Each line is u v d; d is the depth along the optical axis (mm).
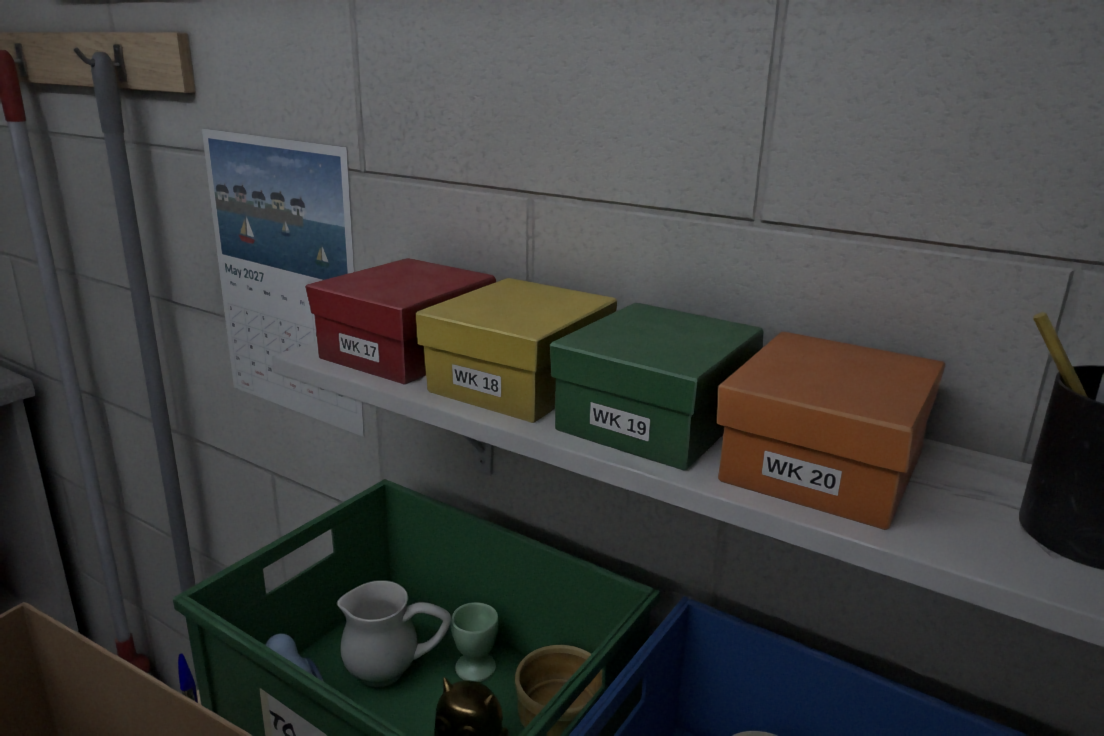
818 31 581
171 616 1482
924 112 559
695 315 667
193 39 967
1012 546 486
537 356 611
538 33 707
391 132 836
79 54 989
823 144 602
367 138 857
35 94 1205
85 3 1067
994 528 504
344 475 1057
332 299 718
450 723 672
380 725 587
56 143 1213
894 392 520
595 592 777
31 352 1480
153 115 1056
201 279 1107
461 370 661
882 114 574
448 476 944
